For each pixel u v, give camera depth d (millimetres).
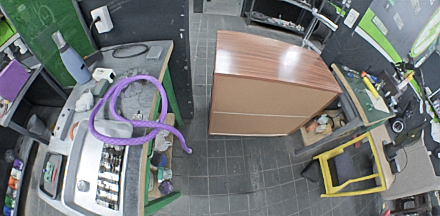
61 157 183
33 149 560
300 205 859
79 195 161
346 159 898
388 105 600
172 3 421
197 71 1655
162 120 360
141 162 265
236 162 1086
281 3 2673
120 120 287
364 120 462
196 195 887
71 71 283
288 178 1021
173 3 422
